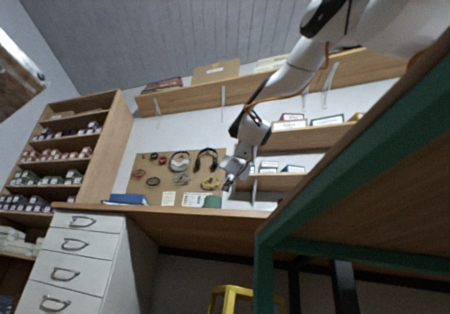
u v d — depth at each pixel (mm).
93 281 890
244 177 1111
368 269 986
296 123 1345
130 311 1099
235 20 1719
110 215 1004
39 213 1550
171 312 1308
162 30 1877
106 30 1972
